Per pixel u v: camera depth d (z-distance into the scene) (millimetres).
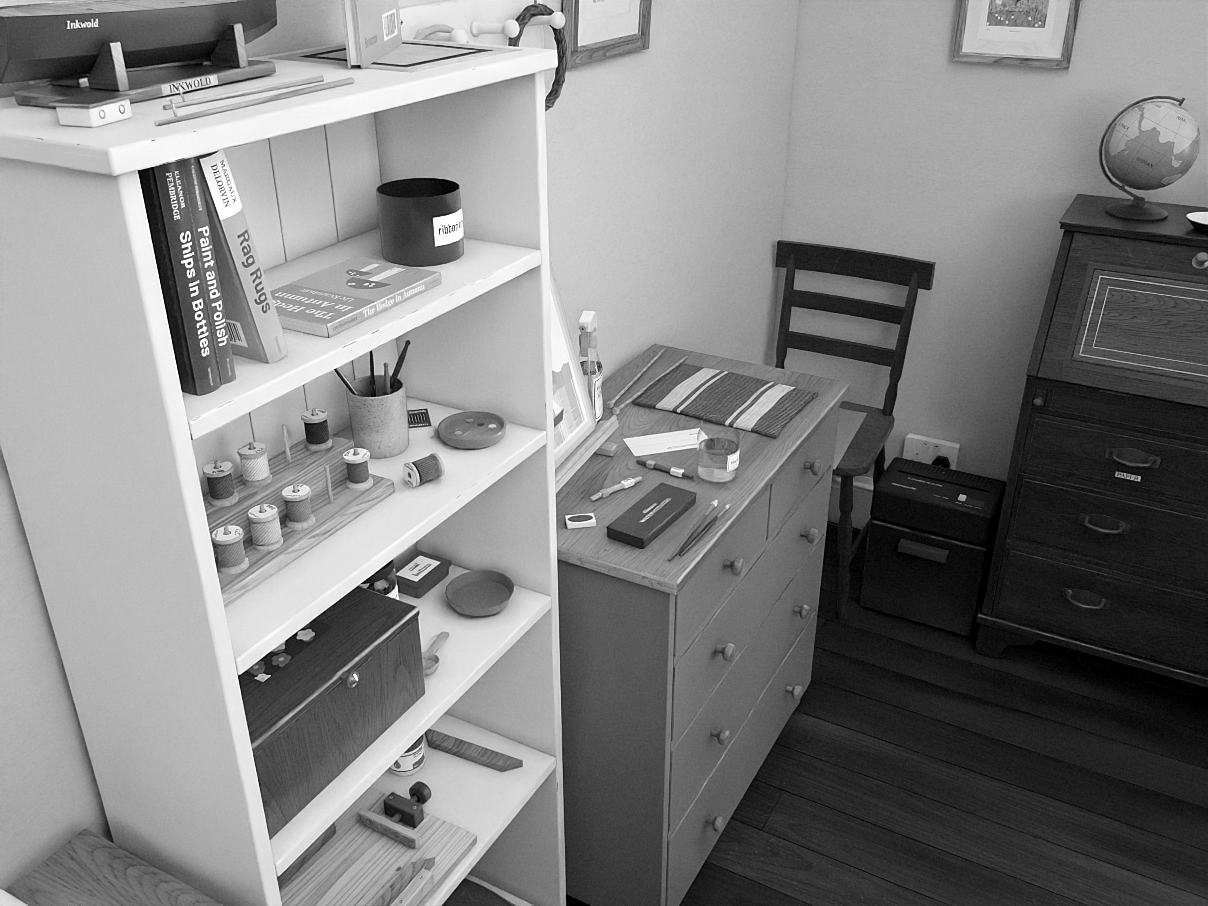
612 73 2029
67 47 924
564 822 1933
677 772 1806
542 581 1639
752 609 1986
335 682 1259
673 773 1789
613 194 2136
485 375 1529
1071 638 2611
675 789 1817
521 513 1603
